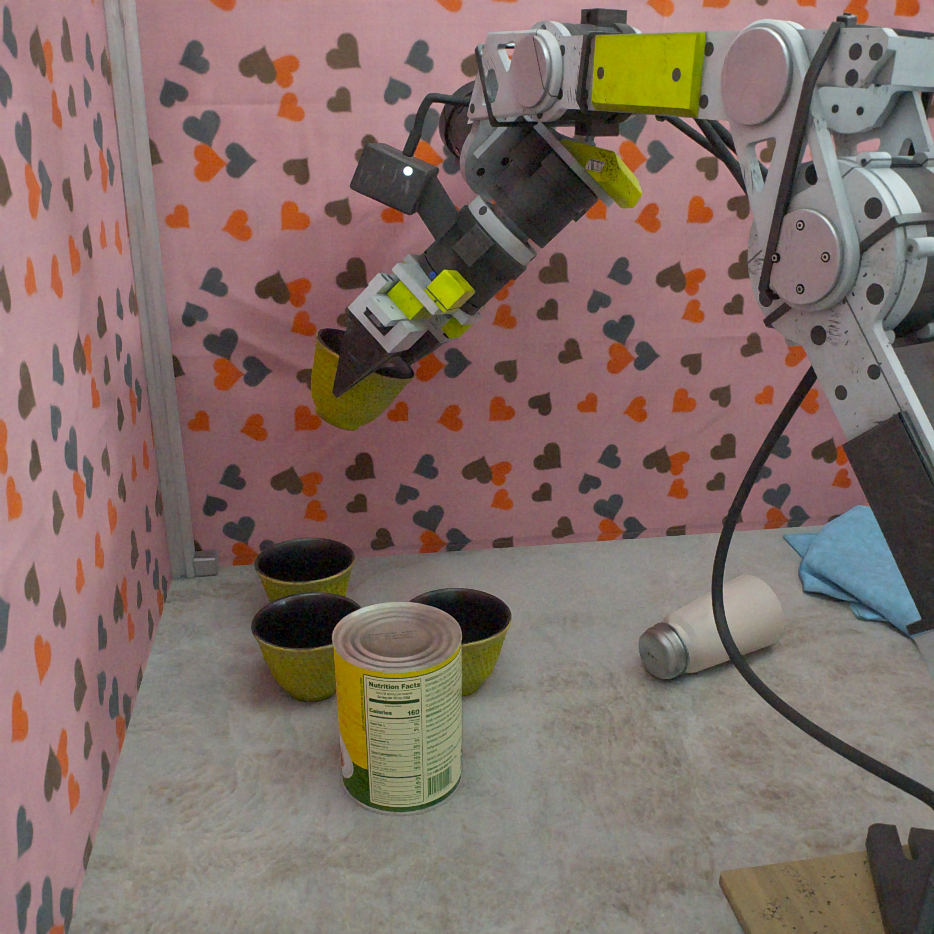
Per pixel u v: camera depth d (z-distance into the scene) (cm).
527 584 79.9
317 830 52.4
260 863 50.0
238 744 59.6
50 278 49.4
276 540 82.9
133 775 56.6
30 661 42.9
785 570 82.1
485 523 85.4
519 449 83.3
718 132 53.4
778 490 88.9
